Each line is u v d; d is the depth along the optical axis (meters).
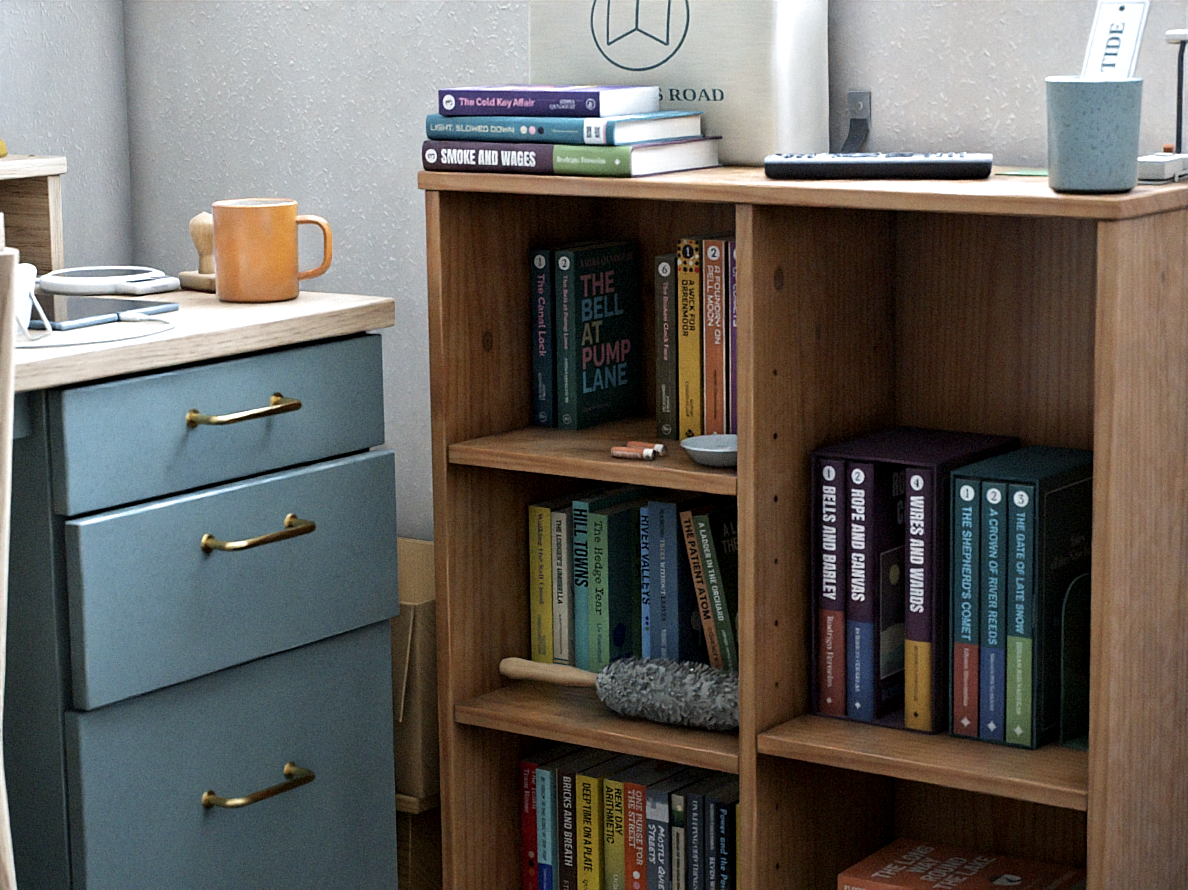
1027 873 2.534
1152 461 2.330
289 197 3.143
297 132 3.121
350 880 2.688
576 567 2.779
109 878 2.419
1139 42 2.285
